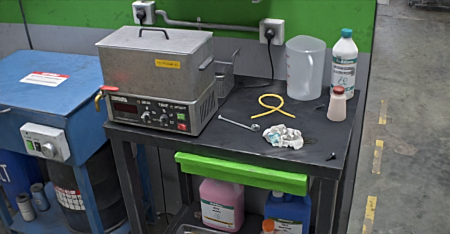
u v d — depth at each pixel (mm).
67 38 1997
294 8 1544
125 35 1383
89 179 1873
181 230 1988
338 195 1812
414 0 5265
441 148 2737
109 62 1344
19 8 2012
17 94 1644
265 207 1813
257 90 1638
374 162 2656
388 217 2246
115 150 1528
